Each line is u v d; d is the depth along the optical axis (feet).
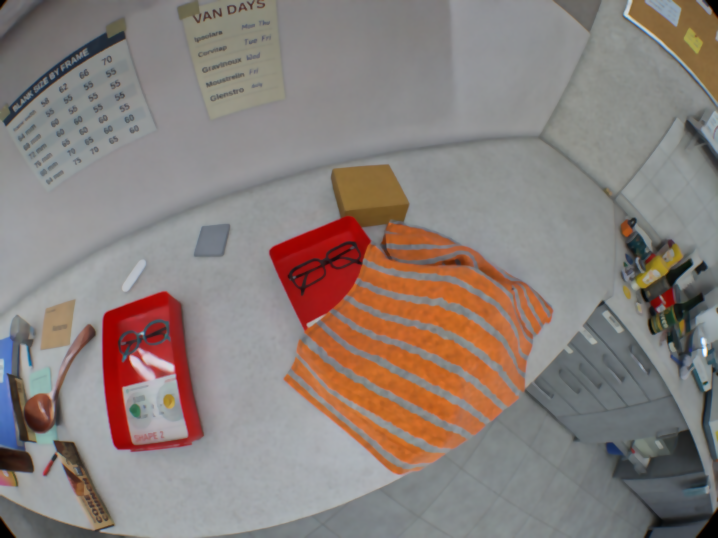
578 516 2.144
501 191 2.042
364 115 1.710
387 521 2.629
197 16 0.693
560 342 1.336
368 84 1.492
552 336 1.357
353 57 1.279
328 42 1.136
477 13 1.155
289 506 0.822
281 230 1.614
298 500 0.845
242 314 1.306
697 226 1.289
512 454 3.187
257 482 0.869
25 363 0.761
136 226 1.488
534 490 2.739
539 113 2.437
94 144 0.863
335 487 0.899
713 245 1.064
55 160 0.719
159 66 0.801
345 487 0.902
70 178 0.879
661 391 1.276
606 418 2.203
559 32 1.347
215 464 0.880
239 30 0.868
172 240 1.508
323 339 1.124
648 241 2.051
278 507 0.812
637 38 0.844
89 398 0.868
